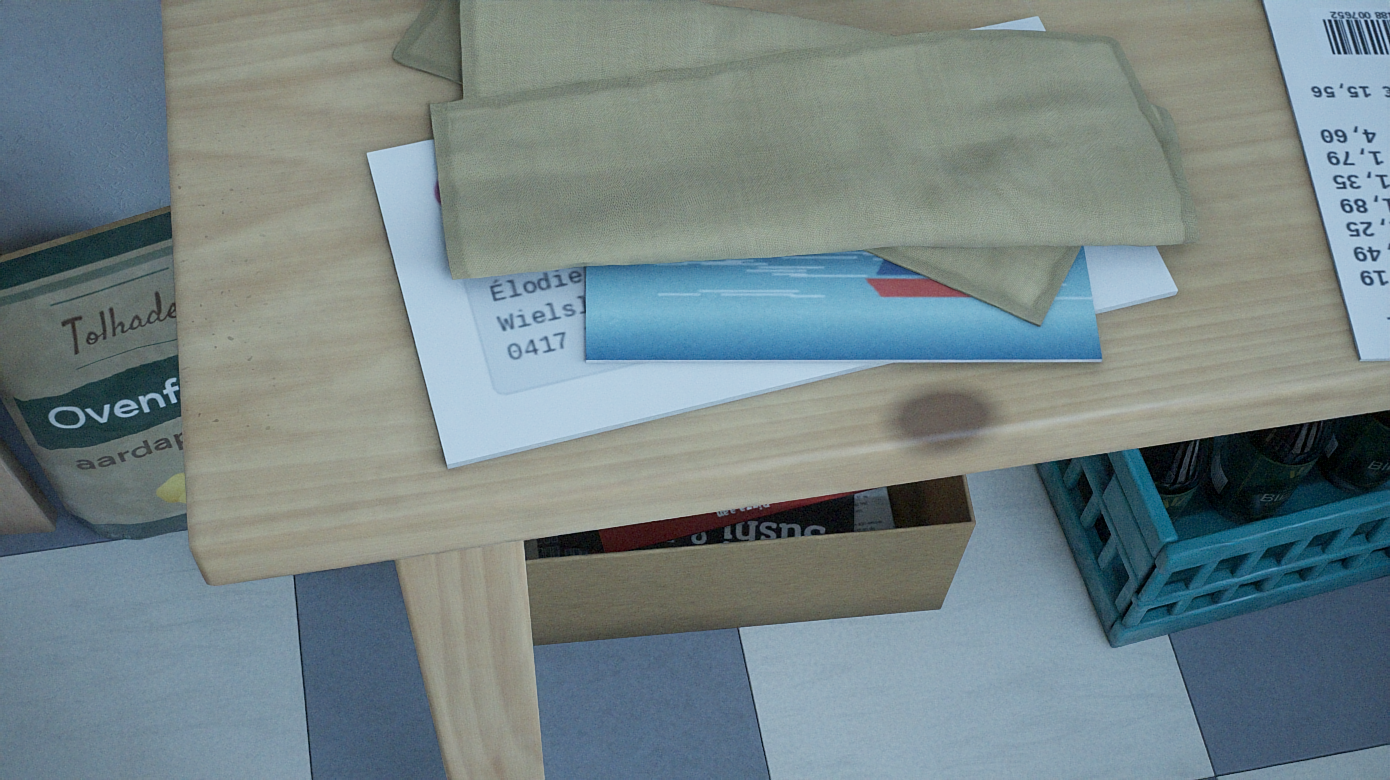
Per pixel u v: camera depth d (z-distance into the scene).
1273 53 0.582
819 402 0.509
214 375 0.504
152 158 1.218
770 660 1.264
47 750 1.207
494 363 0.507
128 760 1.206
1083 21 0.585
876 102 0.547
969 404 0.511
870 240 0.520
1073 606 1.295
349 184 0.539
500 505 0.489
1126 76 0.560
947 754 1.235
